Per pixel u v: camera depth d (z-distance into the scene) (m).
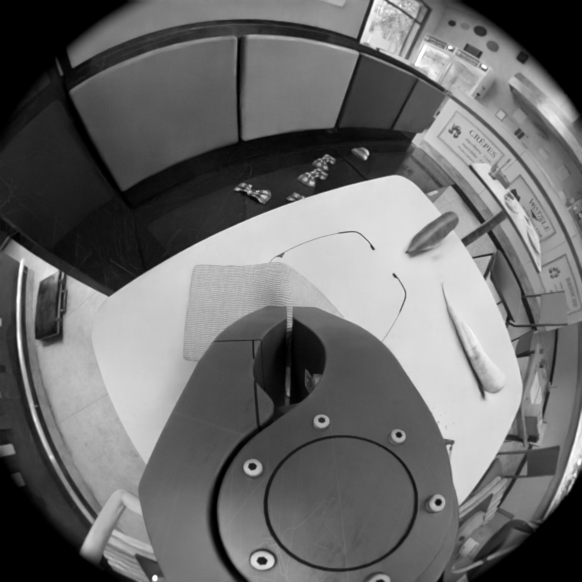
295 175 0.693
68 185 0.168
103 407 0.627
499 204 0.482
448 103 1.067
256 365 0.058
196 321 0.156
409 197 0.294
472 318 0.236
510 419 0.188
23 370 0.352
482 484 0.355
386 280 0.227
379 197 0.276
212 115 0.411
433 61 1.291
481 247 1.485
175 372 0.160
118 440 0.587
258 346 0.062
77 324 0.722
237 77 0.345
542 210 0.808
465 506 0.118
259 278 0.168
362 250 0.235
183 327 0.175
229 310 0.161
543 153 0.909
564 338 1.253
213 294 0.171
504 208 0.468
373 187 0.282
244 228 0.219
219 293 0.171
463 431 0.176
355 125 0.721
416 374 0.195
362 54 0.342
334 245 0.230
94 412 0.598
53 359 0.600
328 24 0.228
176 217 0.560
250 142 0.623
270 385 0.084
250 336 0.067
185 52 0.182
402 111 0.702
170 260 0.194
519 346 0.655
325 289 0.210
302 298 0.142
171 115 0.335
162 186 0.566
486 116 0.815
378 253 0.238
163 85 0.238
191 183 0.615
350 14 0.182
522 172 0.836
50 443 0.320
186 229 0.552
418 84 0.509
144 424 0.135
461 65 0.975
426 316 0.221
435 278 0.244
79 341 0.698
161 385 0.153
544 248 0.938
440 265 0.254
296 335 0.089
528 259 1.183
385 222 0.259
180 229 0.549
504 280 0.743
